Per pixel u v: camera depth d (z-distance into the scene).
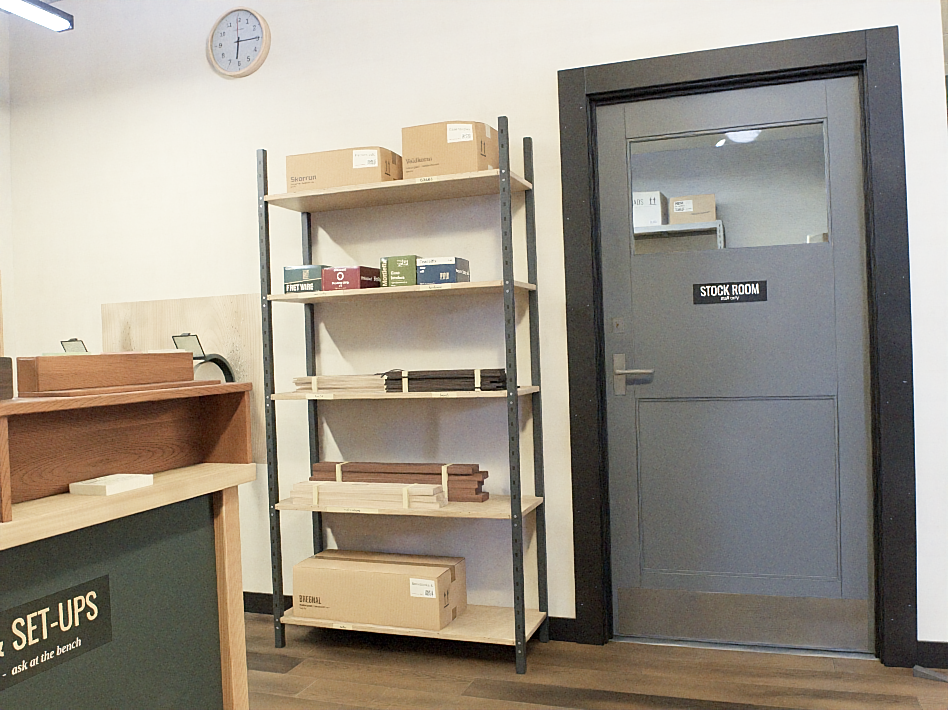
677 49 2.967
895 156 2.711
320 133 3.465
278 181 3.537
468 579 3.279
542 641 3.134
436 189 3.055
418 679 2.821
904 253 2.708
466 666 2.925
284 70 3.518
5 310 4.019
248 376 3.600
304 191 3.086
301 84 3.491
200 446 1.964
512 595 3.218
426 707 2.594
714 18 2.921
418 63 3.309
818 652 2.901
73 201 3.927
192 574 1.791
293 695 2.715
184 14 3.691
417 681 2.804
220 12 3.625
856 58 2.744
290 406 3.538
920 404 2.722
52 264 3.979
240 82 3.594
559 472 3.146
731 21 2.901
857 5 2.760
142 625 1.639
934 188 2.694
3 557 1.340
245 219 3.597
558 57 3.116
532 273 3.120
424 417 3.329
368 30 3.381
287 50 3.512
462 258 3.031
